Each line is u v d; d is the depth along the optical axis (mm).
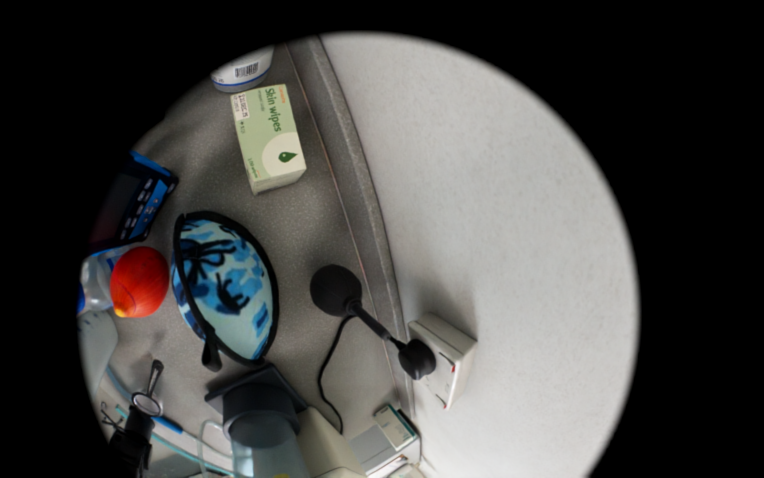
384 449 548
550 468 81
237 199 158
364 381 396
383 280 237
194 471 1300
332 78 85
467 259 125
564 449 68
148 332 149
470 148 69
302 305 257
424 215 140
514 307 103
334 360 329
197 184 123
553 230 55
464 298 149
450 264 145
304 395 333
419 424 522
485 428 191
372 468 500
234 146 123
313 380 327
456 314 168
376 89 79
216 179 133
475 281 128
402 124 93
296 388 316
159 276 104
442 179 103
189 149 95
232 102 65
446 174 97
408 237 176
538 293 80
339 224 231
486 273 115
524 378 112
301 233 214
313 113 137
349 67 69
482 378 167
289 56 67
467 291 141
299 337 276
